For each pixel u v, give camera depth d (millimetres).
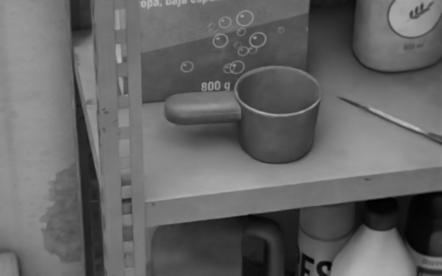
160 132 1250
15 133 1473
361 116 1275
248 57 1280
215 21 1247
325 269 1532
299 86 1236
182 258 1385
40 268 1597
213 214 1192
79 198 1498
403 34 1306
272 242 1423
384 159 1221
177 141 1239
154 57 1258
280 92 1247
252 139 1202
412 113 1281
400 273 1400
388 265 1392
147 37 1243
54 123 1476
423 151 1232
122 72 1078
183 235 1390
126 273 1209
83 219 1548
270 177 1197
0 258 1551
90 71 1331
